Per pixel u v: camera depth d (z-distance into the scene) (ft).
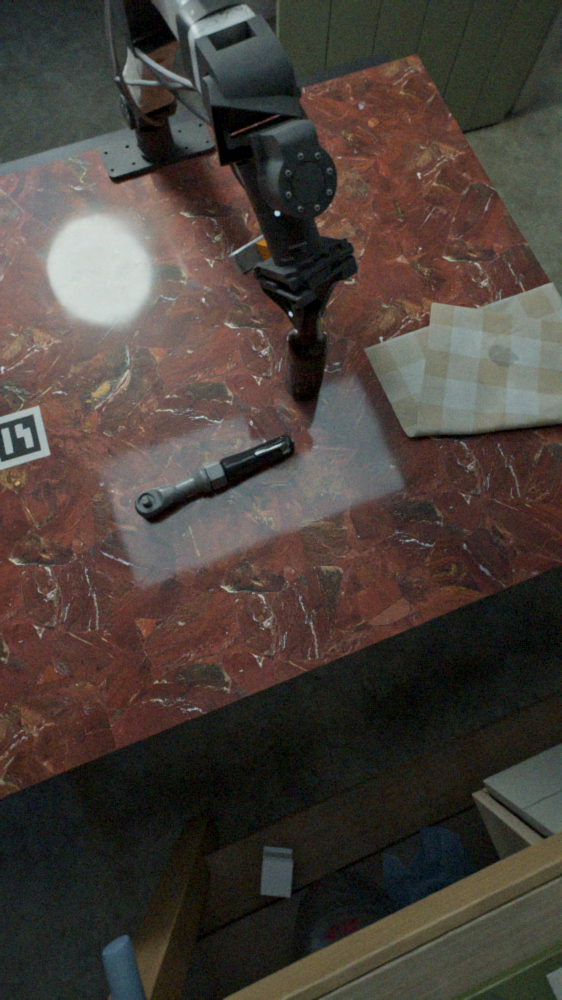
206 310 2.881
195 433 2.698
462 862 3.548
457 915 1.692
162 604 2.479
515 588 4.877
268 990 1.692
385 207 3.068
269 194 1.553
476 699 4.626
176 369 2.788
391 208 3.066
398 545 2.563
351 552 2.552
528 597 4.857
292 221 1.742
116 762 4.467
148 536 2.561
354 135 3.200
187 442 2.685
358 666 4.687
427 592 2.507
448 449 2.691
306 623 2.464
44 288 2.905
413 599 2.498
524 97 6.135
